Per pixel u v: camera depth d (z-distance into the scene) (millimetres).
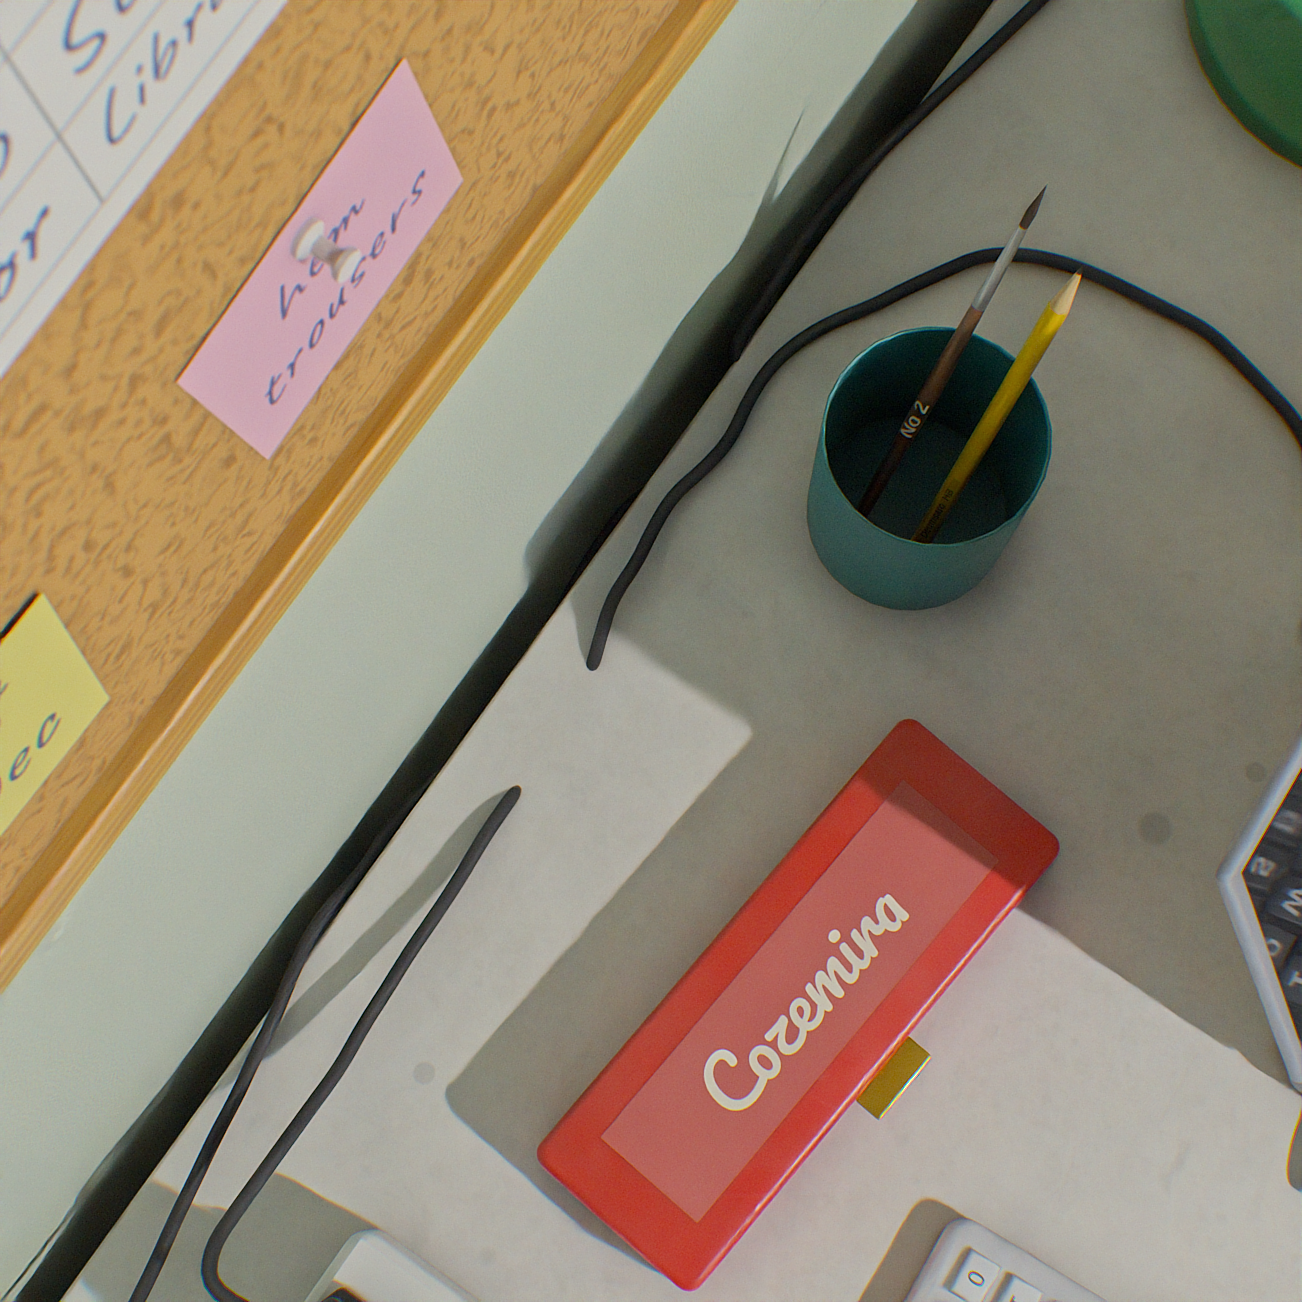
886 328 944
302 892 902
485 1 482
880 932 860
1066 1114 880
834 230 953
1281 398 932
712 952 859
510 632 960
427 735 935
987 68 968
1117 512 928
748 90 767
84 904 650
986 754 908
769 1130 845
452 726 970
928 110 959
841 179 1009
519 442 778
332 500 576
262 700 687
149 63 367
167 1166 878
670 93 685
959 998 889
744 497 930
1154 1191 874
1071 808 904
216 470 507
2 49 327
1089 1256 869
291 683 704
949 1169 876
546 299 700
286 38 408
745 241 908
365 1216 874
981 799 870
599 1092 849
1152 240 952
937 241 952
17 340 384
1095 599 921
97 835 563
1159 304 940
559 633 919
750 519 928
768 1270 869
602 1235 872
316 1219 873
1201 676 914
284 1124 881
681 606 921
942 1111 880
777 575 924
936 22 987
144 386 444
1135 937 893
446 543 772
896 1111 880
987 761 908
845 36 847
